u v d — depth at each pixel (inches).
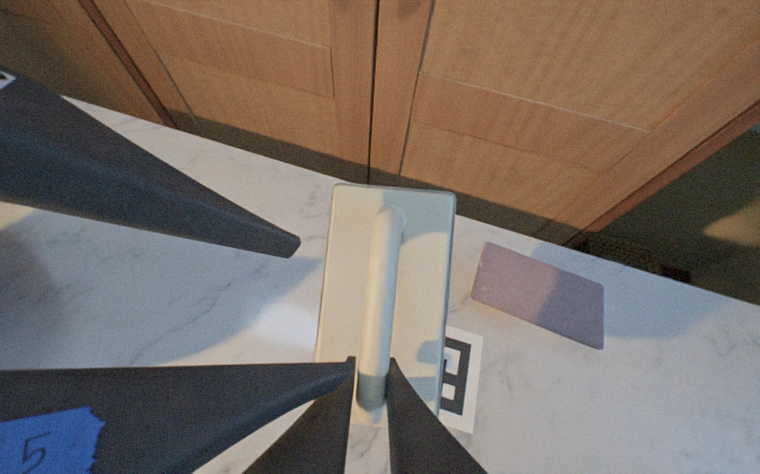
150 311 10.86
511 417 10.33
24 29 18.23
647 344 12.17
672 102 12.07
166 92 19.36
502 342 11.60
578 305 10.54
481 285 10.54
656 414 10.86
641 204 37.77
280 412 2.50
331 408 3.29
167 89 19.10
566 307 10.45
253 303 11.38
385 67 13.93
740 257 40.06
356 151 19.26
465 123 15.32
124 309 10.81
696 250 42.04
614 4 10.04
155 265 11.74
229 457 9.01
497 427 10.13
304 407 9.85
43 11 16.50
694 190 34.03
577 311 10.42
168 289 11.32
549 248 14.06
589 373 11.35
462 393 10.54
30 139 2.48
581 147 14.70
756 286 37.41
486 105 14.18
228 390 2.04
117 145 3.15
